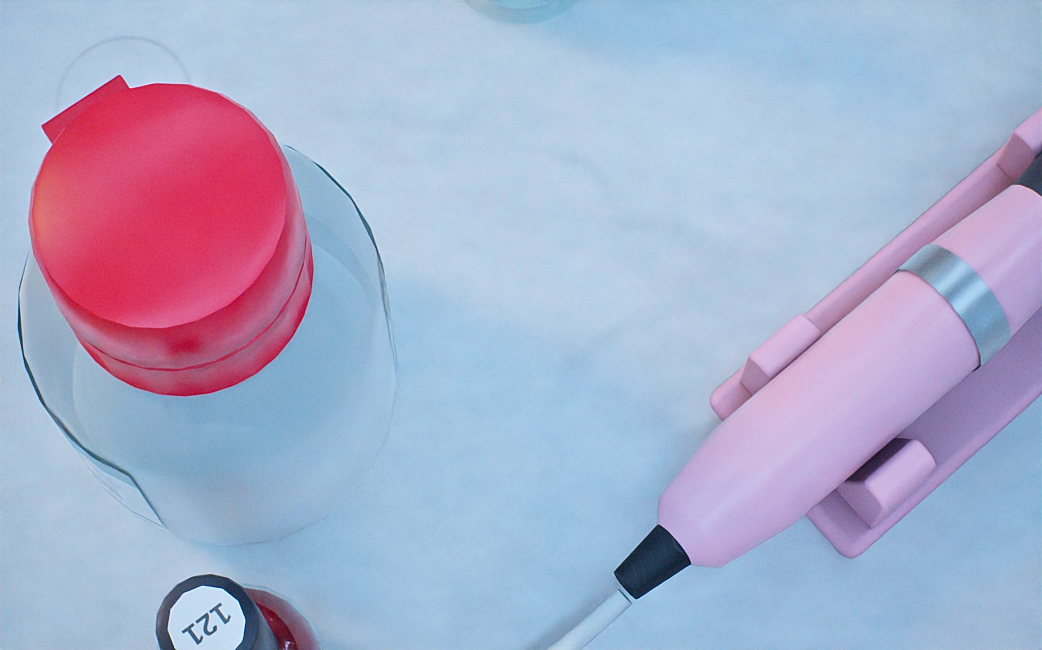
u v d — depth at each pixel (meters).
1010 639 0.461
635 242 0.483
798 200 0.487
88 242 0.365
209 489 0.415
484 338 0.477
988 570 0.465
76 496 0.467
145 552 0.464
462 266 0.481
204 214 0.366
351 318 0.408
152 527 0.465
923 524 0.468
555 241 0.483
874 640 0.461
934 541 0.467
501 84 0.493
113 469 0.411
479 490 0.468
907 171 0.489
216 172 0.368
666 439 0.472
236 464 0.405
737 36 0.497
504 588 0.463
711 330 0.478
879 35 0.497
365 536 0.465
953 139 0.491
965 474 0.471
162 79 0.492
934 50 0.497
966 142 0.491
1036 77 0.495
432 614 0.461
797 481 0.435
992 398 0.469
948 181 0.488
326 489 0.447
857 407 0.437
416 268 0.481
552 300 0.480
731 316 0.479
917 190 0.488
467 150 0.489
